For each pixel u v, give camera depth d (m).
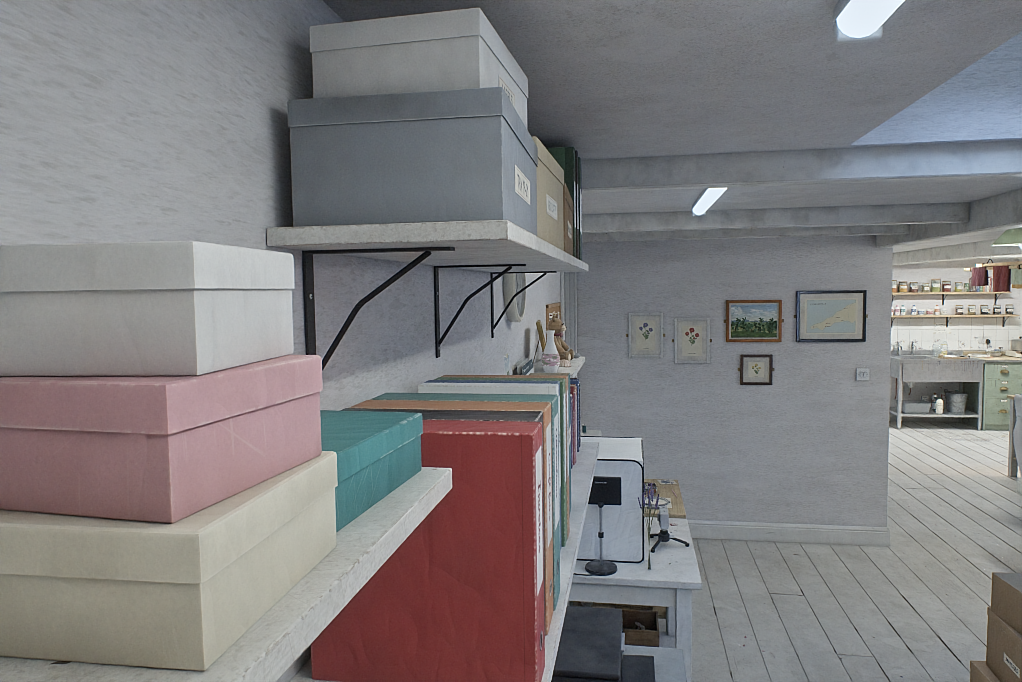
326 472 0.466
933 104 1.934
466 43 0.794
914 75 1.326
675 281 4.956
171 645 0.329
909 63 1.254
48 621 0.337
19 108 0.477
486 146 0.770
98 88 0.549
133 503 0.337
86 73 0.537
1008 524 5.197
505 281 2.268
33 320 0.357
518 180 0.885
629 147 1.972
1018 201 2.959
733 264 4.880
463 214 0.779
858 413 4.804
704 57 1.209
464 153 0.774
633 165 2.124
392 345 1.225
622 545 2.751
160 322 0.352
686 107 1.543
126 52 0.580
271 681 0.351
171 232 0.637
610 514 2.754
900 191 2.972
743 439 4.948
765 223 3.561
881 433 4.787
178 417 0.333
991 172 1.956
